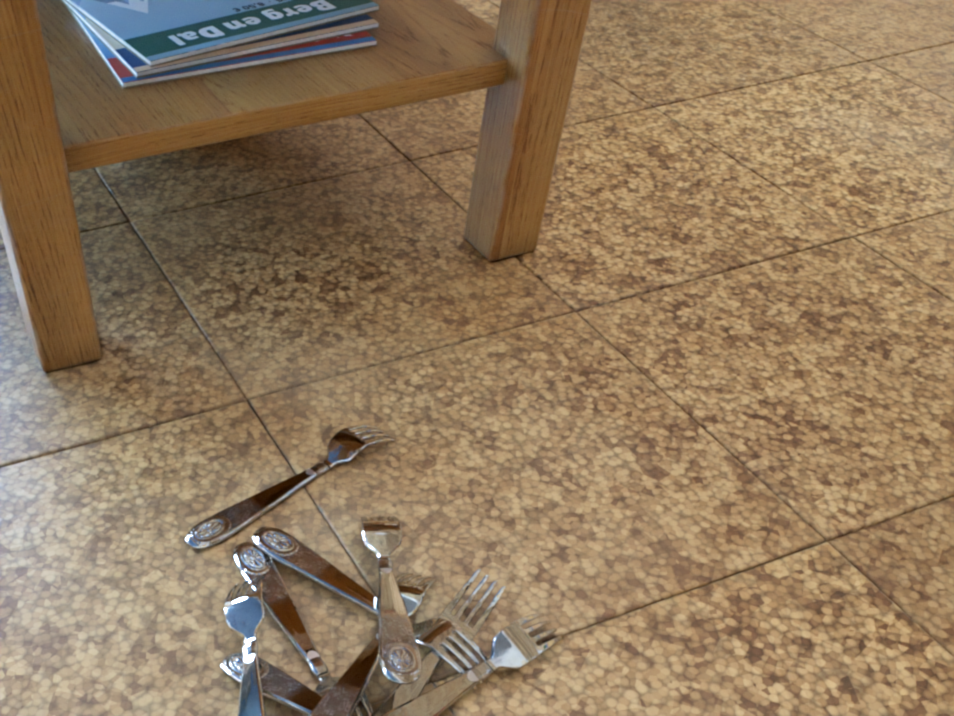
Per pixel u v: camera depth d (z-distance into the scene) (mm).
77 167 646
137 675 555
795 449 668
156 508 641
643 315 770
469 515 632
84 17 748
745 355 735
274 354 743
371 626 575
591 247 833
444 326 763
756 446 670
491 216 793
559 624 574
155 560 611
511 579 596
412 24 752
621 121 980
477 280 803
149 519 634
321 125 983
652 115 987
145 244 847
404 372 727
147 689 549
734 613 577
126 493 650
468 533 621
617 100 1009
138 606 588
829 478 649
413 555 610
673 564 602
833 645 561
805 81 1033
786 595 586
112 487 654
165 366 736
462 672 539
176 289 801
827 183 896
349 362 736
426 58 712
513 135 733
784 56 1073
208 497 646
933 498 636
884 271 804
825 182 897
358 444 654
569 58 701
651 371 725
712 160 926
